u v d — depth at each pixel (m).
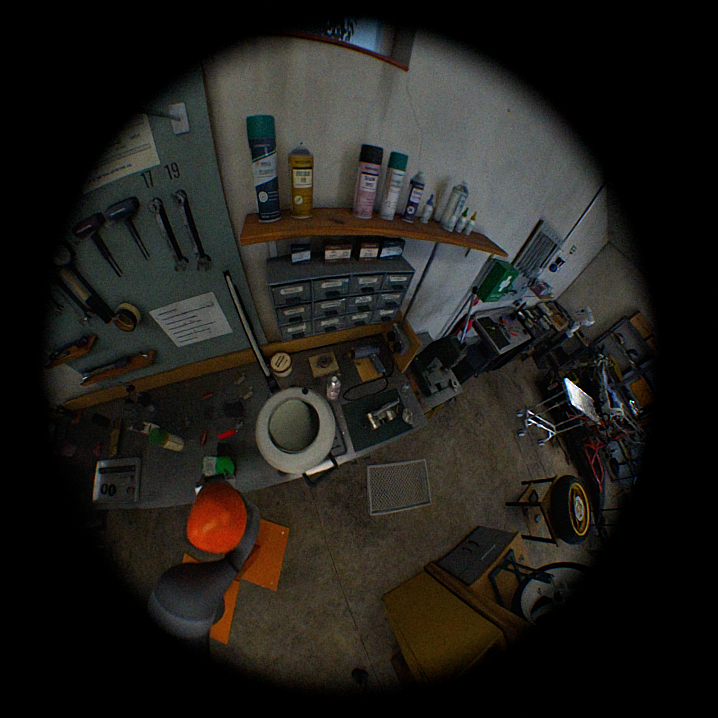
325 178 0.427
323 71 0.198
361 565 1.055
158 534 0.829
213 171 0.281
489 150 0.408
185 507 1.034
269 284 0.490
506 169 0.474
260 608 0.749
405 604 0.748
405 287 0.726
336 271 0.562
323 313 0.695
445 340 0.953
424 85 0.243
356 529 1.218
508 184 0.536
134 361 0.523
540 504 0.972
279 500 1.263
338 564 1.045
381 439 0.815
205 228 0.377
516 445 1.745
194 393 0.783
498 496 1.405
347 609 0.840
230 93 0.179
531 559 0.980
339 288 0.655
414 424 0.877
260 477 0.652
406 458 1.595
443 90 0.252
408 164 0.442
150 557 0.697
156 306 0.457
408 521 1.280
